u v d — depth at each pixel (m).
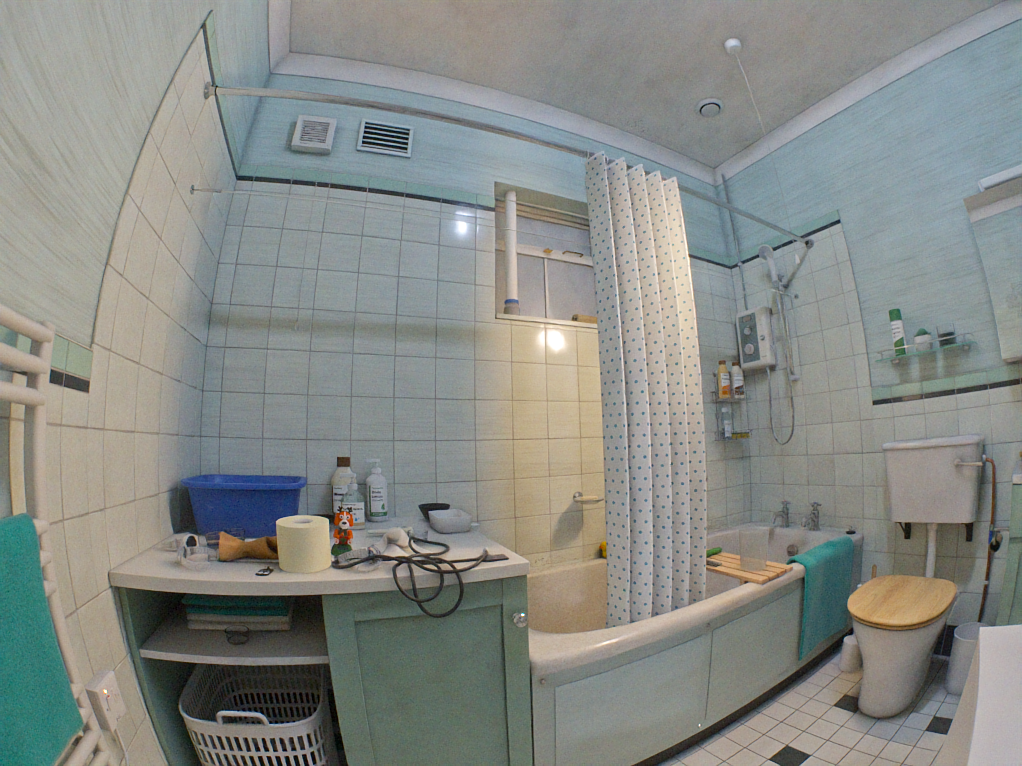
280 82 1.451
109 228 0.553
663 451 1.193
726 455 2.160
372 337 1.497
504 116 1.897
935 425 1.316
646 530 1.118
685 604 1.152
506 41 1.521
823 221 1.825
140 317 0.733
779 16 1.239
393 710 0.731
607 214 1.224
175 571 0.623
